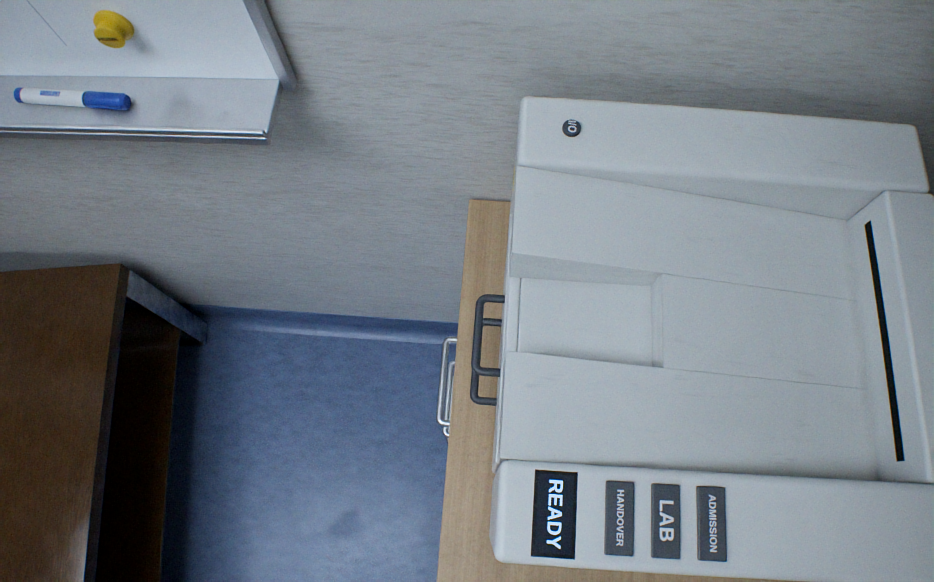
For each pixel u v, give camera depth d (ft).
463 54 2.012
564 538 1.516
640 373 1.737
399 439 5.012
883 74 1.901
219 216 3.382
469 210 2.928
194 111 2.101
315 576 4.683
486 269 2.828
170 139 2.094
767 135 1.878
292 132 2.532
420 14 1.853
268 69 2.081
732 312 1.842
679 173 1.855
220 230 3.568
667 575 2.384
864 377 1.844
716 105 2.142
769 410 1.761
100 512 3.579
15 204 3.414
